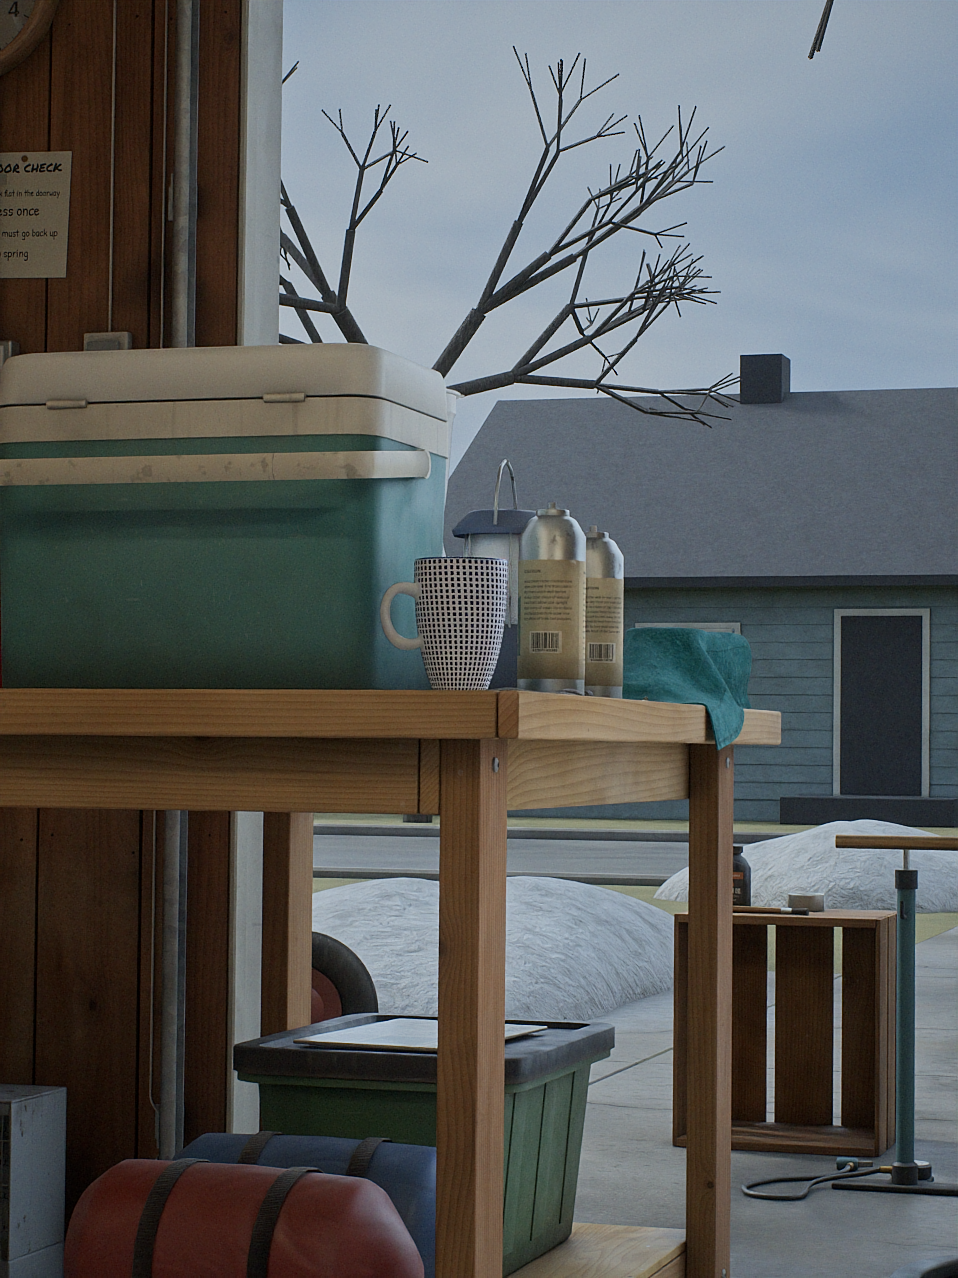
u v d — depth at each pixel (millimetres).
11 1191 3764
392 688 2578
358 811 2498
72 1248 2695
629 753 3132
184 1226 2651
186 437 2564
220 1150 2908
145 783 2561
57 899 4119
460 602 2483
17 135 4189
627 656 3247
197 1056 4043
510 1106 3089
